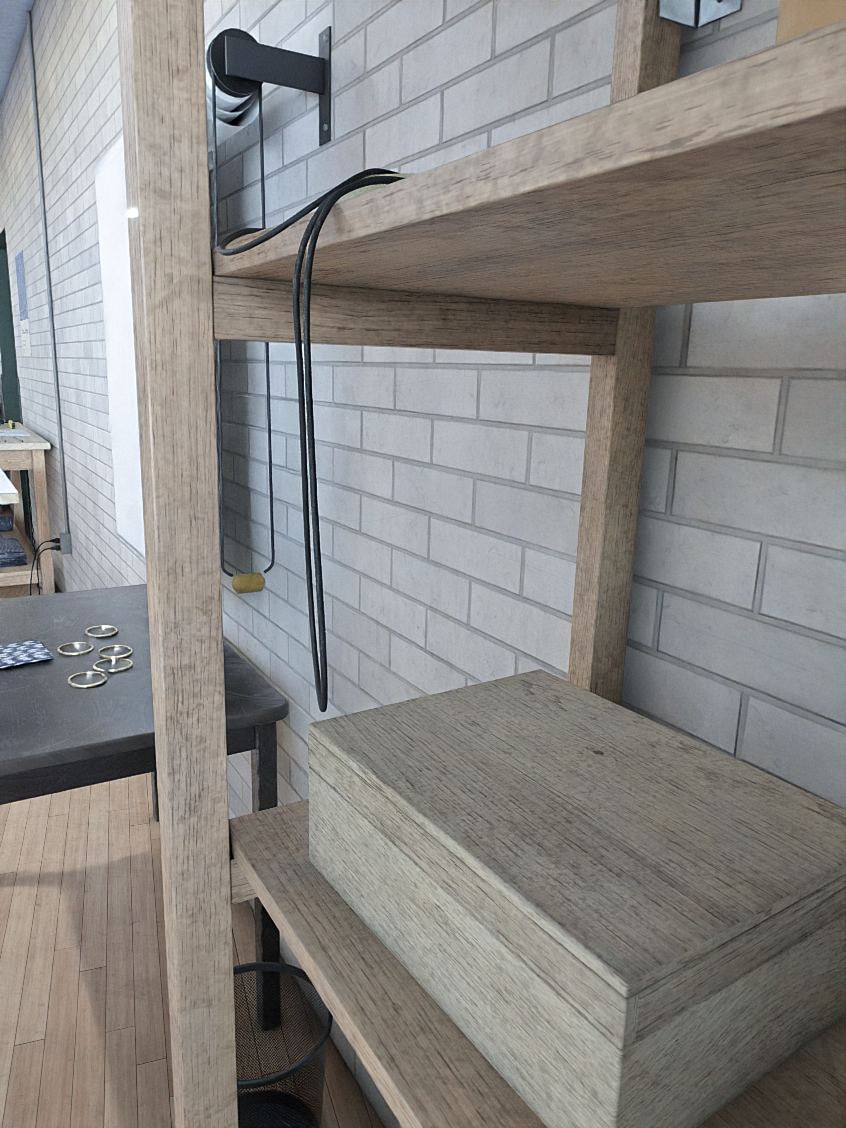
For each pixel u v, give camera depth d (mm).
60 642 1829
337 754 546
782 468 660
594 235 340
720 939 374
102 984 1802
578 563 793
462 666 1104
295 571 1593
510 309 659
